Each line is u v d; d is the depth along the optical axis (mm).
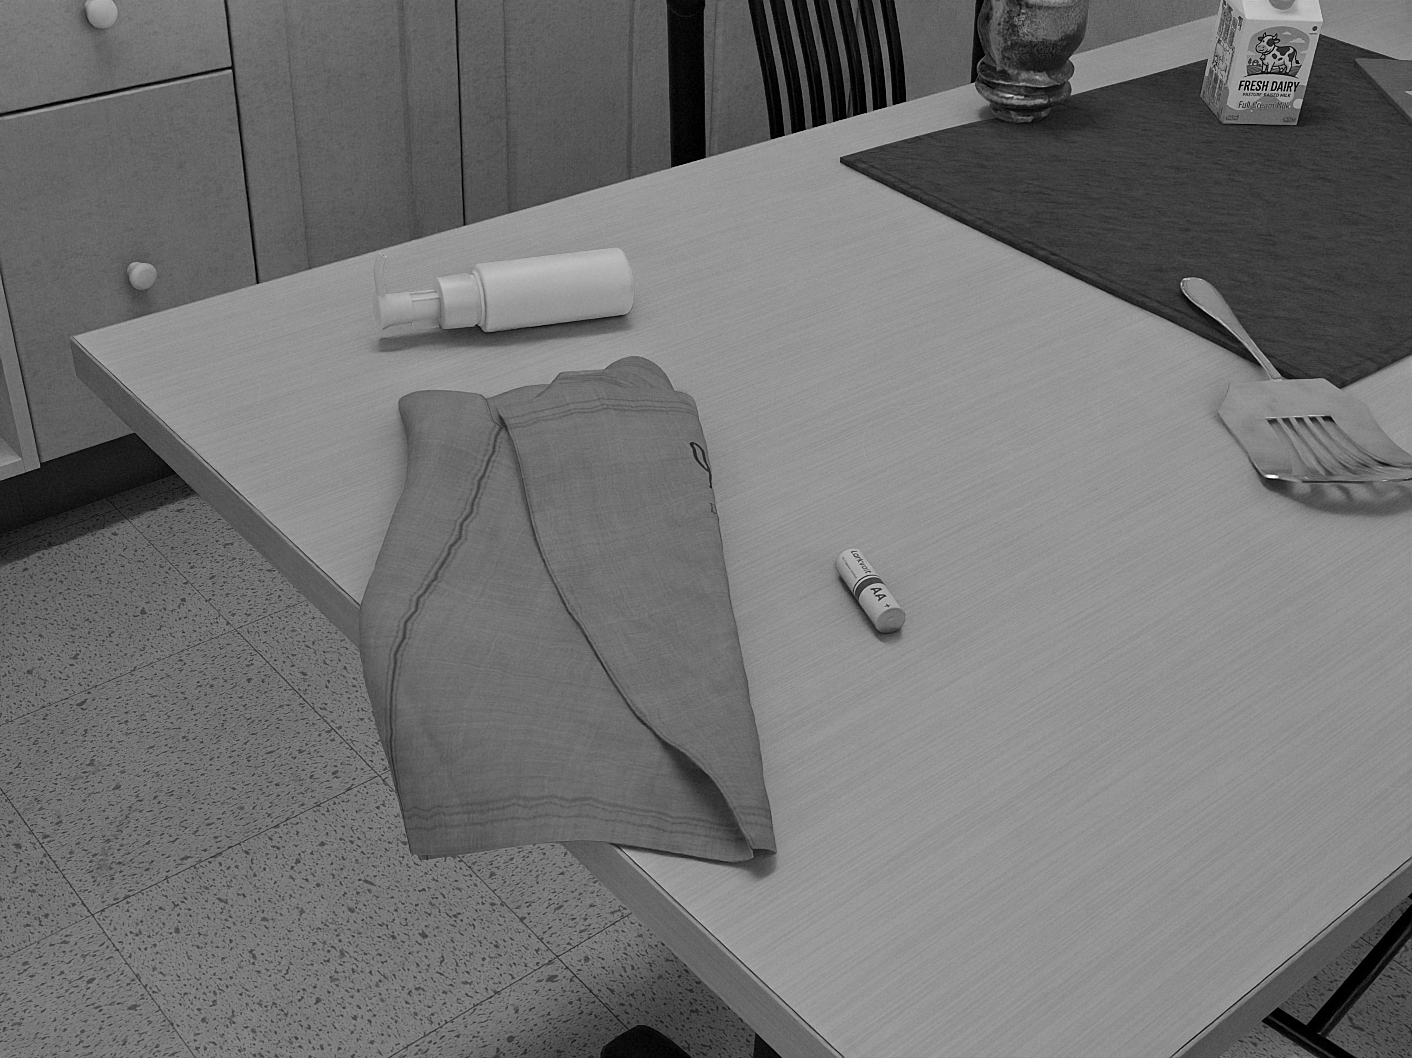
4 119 1717
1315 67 1442
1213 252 1120
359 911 1576
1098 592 804
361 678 1853
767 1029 606
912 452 902
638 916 655
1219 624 788
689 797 673
